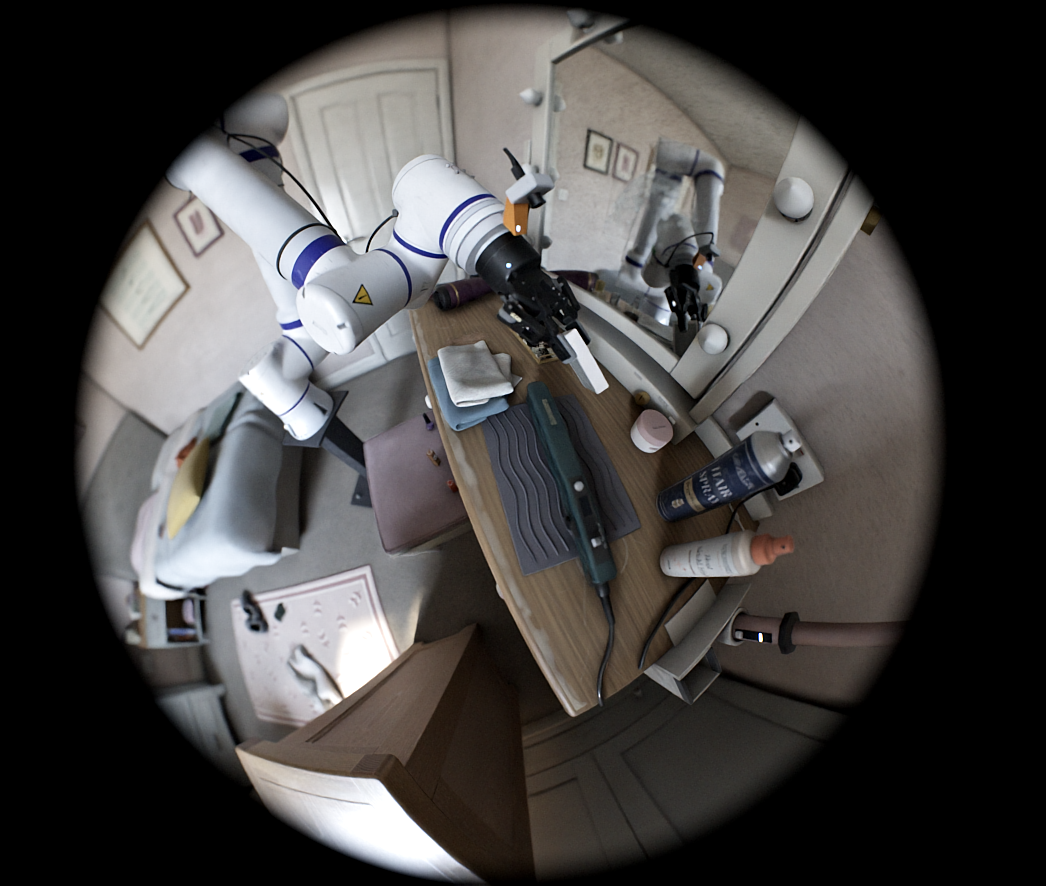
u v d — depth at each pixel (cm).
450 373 32.2
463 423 30.5
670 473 27.1
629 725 27.3
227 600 46.0
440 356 36.8
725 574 11.3
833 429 8.4
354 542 85.8
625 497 25.1
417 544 52.2
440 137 40.0
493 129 26.9
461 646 48.7
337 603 67.9
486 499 25.3
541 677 58.1
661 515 23.6
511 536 23.0
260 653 37.4
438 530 50.9
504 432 30.0
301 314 14.2
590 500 21.2
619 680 13.5
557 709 48.6
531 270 20.3
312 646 52.1
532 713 48.0
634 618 17.5
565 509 23.5
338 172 34.8
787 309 8.0
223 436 50.4
